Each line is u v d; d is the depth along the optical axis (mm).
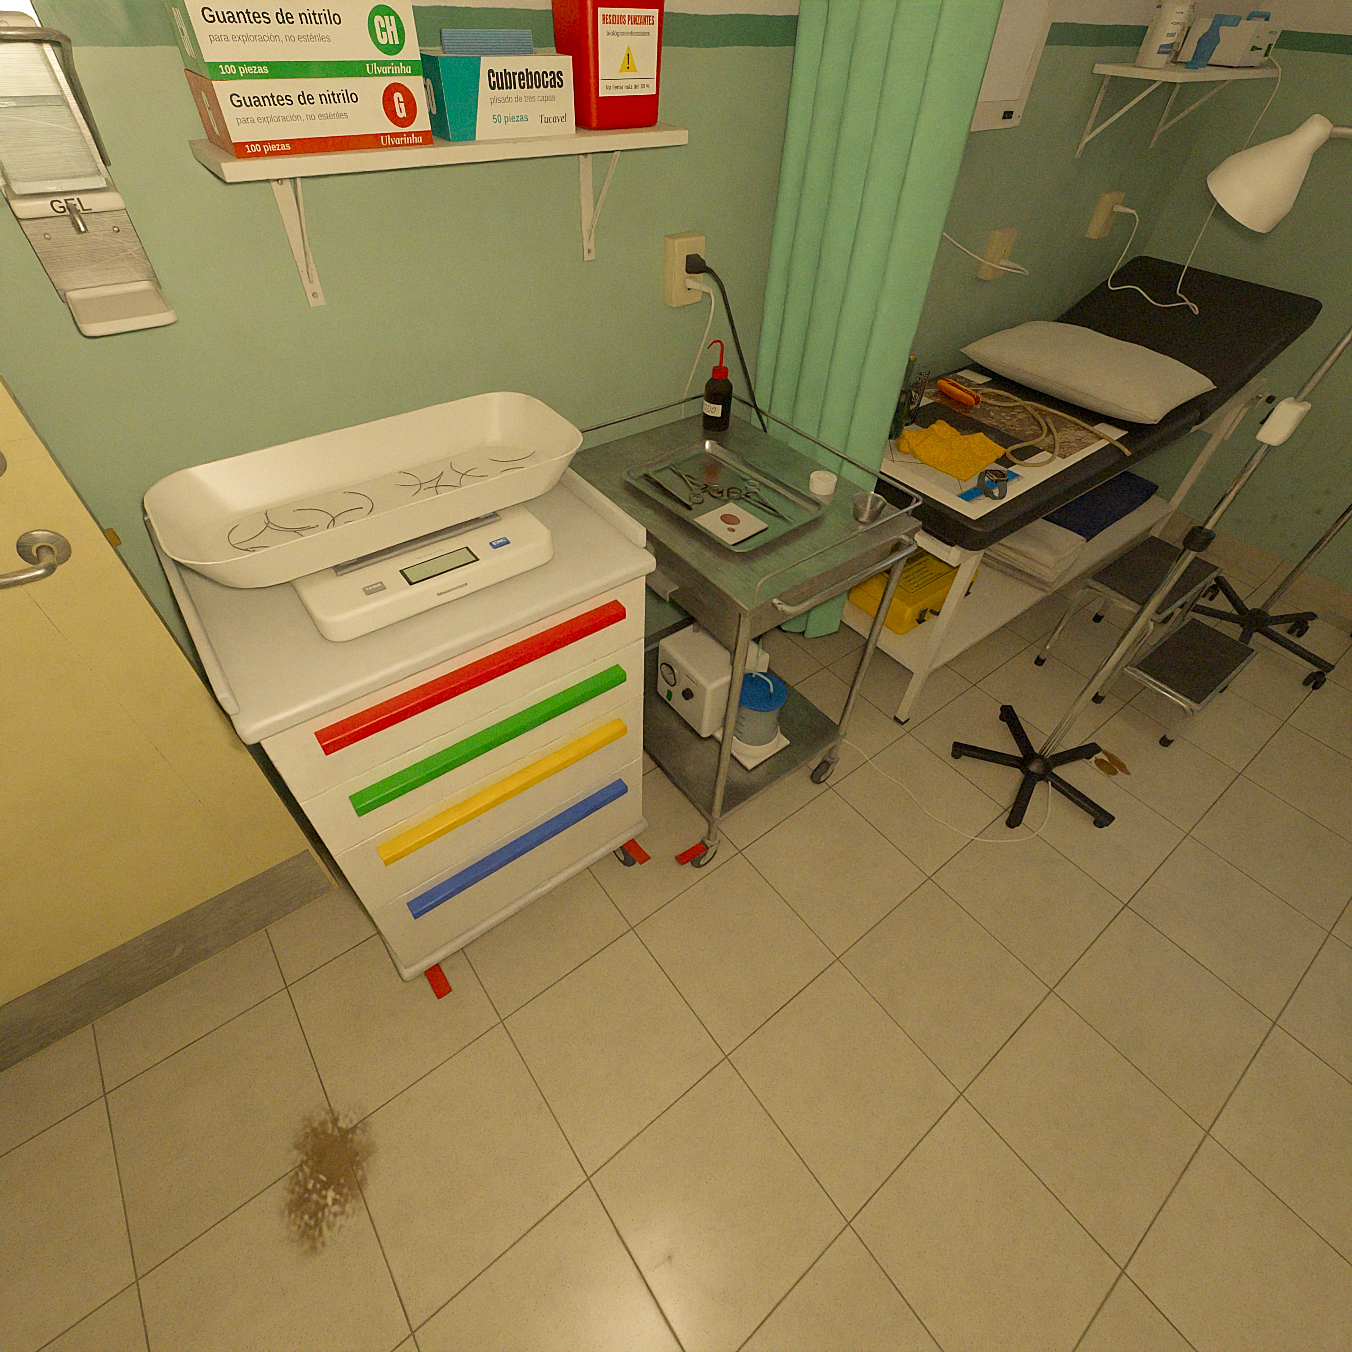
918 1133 1299
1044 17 1424
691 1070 1360
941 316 1968
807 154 1190
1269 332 2010
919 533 1585
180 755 1136
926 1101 1337
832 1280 1147
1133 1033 1440
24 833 1052
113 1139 1246
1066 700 2119
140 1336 1069
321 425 1112
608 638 1095
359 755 915
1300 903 1665
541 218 1131
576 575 989
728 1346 1086
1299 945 1590
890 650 1926
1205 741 2022
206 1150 1239
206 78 721
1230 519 2615
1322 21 1942
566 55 906
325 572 893
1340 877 1720
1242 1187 1258
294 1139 1256
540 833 1294
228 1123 1269
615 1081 1341
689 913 1589
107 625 948
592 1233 1178
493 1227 1178
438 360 1166
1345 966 1559
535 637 981
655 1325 1100
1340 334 2173
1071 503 2466
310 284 983
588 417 1425
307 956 1487
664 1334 1093
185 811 1207
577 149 951
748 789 1600
